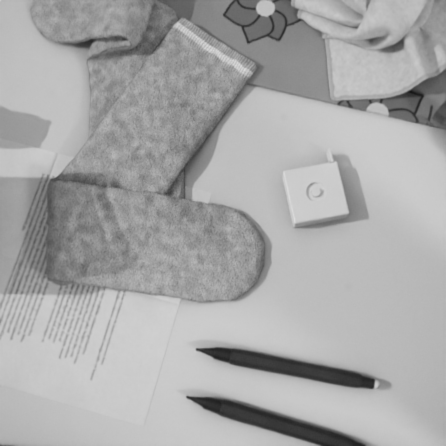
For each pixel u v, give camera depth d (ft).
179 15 2.100
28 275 1.889
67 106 2.032
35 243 1.914
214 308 1.860
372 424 1.773
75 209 1.847
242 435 1.768
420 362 1.816
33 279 1.886
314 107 2.025
